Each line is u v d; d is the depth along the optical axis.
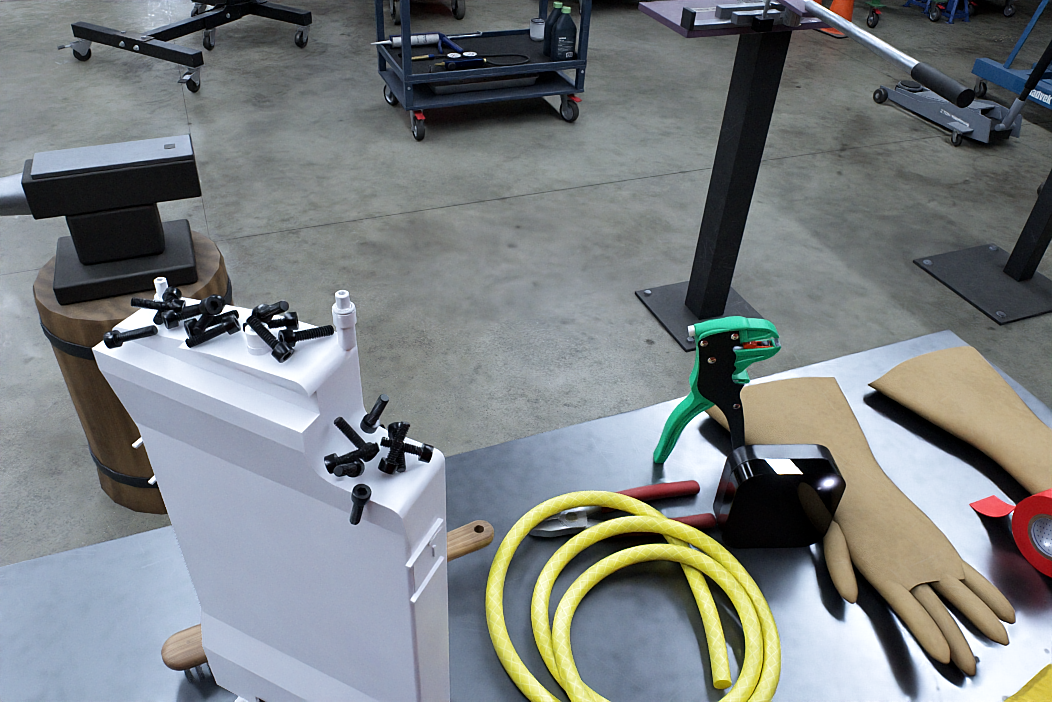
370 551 0.371
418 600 0.388
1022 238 2.697
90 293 1.522
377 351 2.295
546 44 3.525
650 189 3.176
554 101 3.860
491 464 0.786
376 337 2.346
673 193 3.159
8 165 3.094
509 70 3.379
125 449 1.689
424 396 2.155
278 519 0.391
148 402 0.371
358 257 2.681
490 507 0.743
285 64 4.096
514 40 3.716
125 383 0.367
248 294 2.485
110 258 1.553
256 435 0.343
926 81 1.398
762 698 0.592
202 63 3.708
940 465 0.814
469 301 2.512
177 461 0.403
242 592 0.458
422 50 3.545
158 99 3.669
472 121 3.622
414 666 0.418
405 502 0.341
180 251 1.603
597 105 3.847
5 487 1.834
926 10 5.543
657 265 2.732
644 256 2.774
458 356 2.295
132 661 0.605
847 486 0.745
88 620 0.630
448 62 3.329
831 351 2.399
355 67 4.104
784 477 0.664
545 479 0.774
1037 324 2.568
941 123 3.793
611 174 3.264
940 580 0.671
